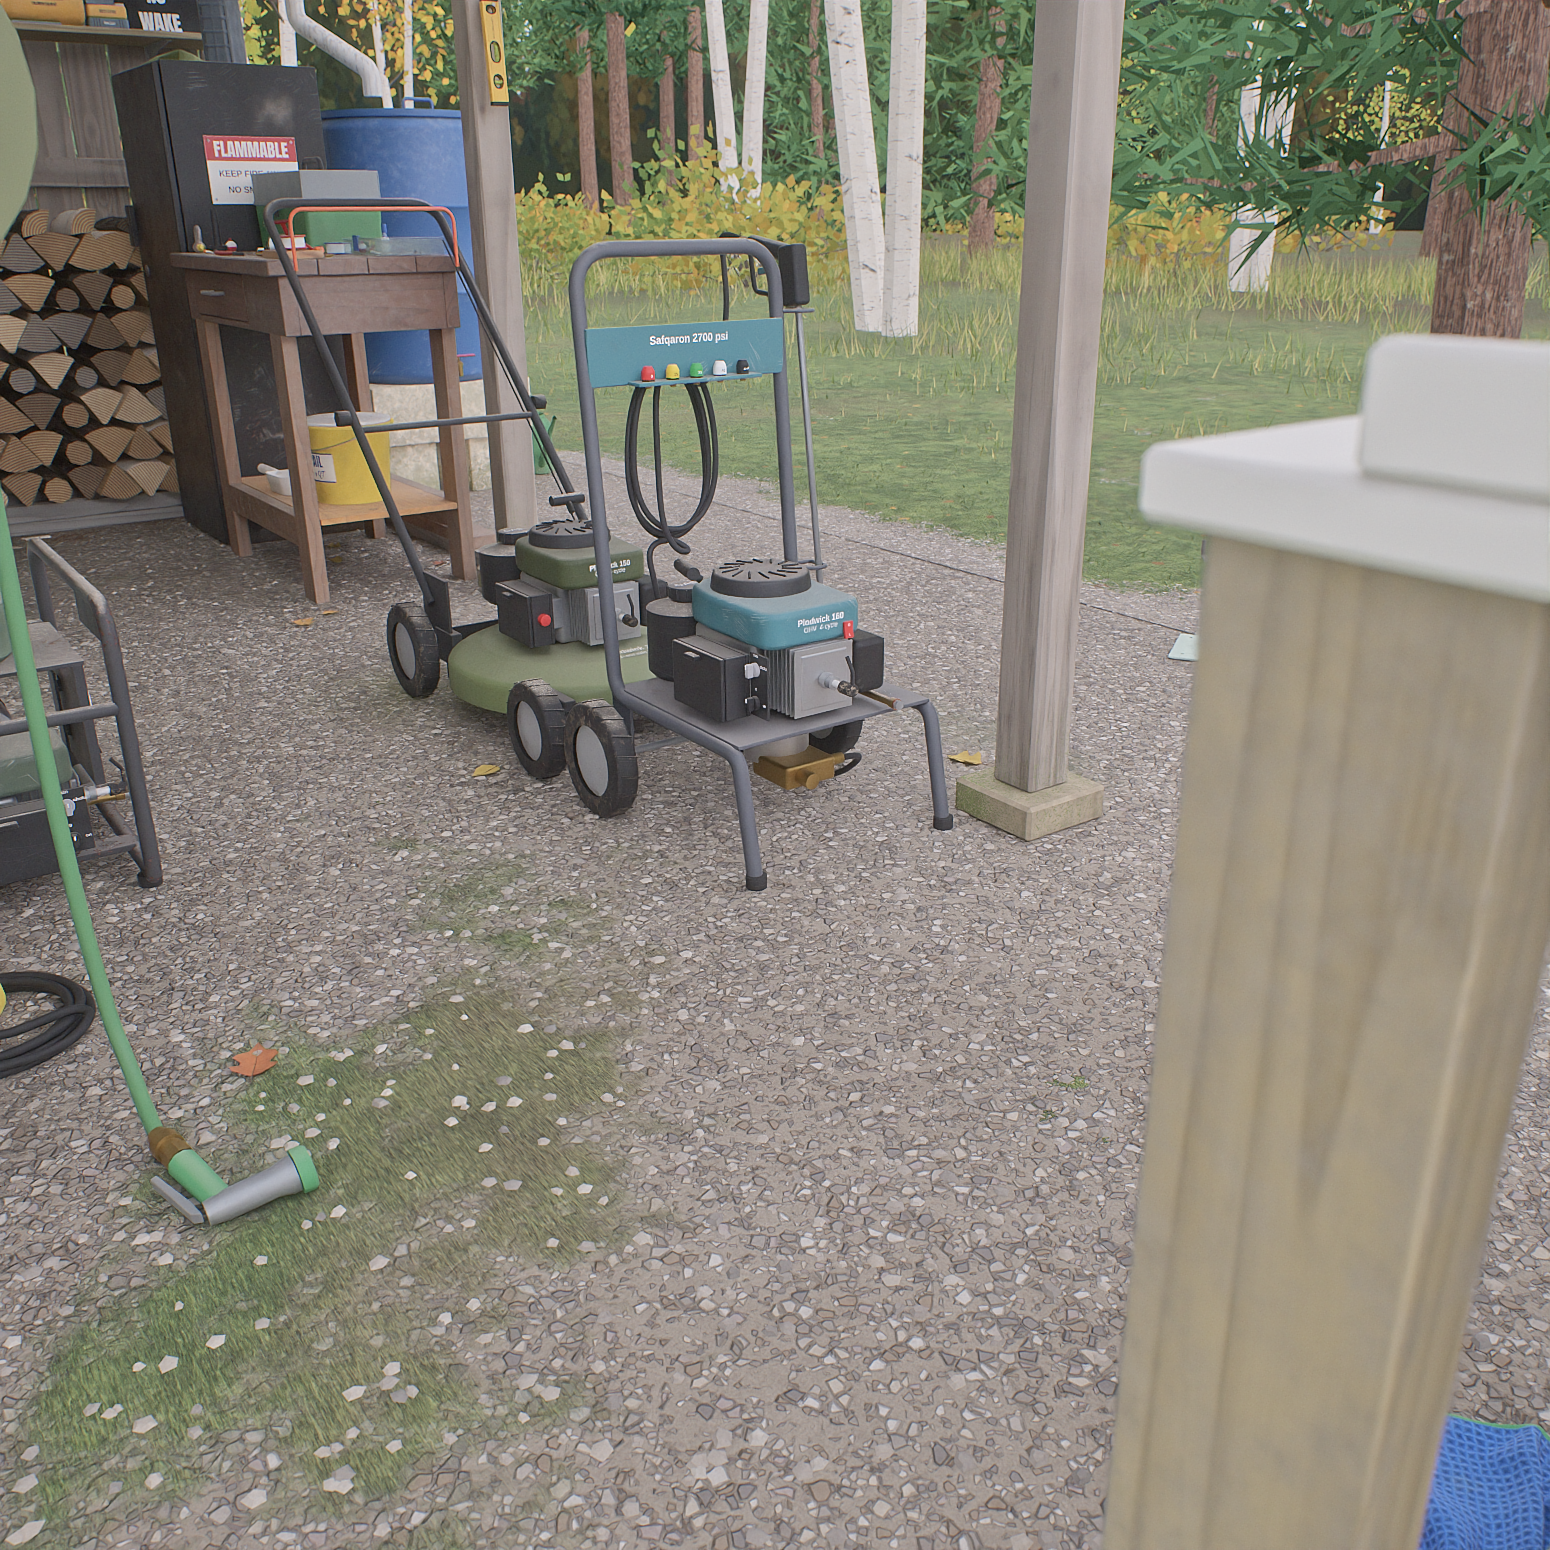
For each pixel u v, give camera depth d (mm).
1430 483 305
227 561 4225
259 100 4086
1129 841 2300
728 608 2177
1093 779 2551
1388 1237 369
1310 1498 413
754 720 2219
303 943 2001
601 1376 1251
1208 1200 419
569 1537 1100
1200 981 403
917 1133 1576
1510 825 322
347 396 3115
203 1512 1125
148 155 4134
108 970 1934
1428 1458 414
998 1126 1587
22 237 4436
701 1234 1423
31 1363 1273
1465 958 333
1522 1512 1088
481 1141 1569
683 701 2235
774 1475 1152
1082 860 2234
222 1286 1361
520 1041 1758
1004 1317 1314
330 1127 1596
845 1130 1582
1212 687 376
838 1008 1825
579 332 2208
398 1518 1118
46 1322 1320
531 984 1888
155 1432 1199
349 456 3831
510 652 2761
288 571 4100
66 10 4350
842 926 2034
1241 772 374
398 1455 1174
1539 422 282
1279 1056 385
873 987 1873
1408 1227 363
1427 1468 416
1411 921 343
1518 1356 1266
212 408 4157
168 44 4657
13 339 4386
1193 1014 408
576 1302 1336
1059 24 1938
